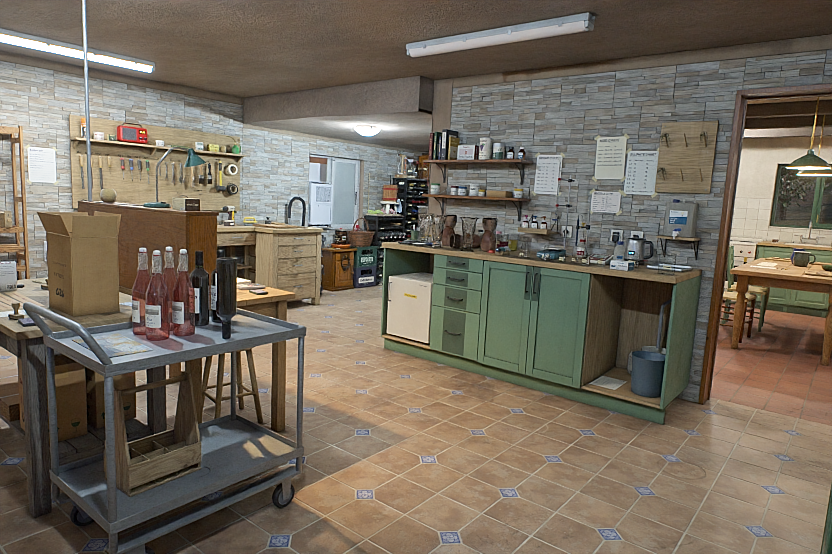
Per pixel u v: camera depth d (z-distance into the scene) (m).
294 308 6.155
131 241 2.750
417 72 4.605
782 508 2.448
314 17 3.293
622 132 3.911
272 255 5.826
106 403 1.649
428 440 2.962
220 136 6.110
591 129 4.049
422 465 2.682
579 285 3.527
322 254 7.413
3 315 2.177
